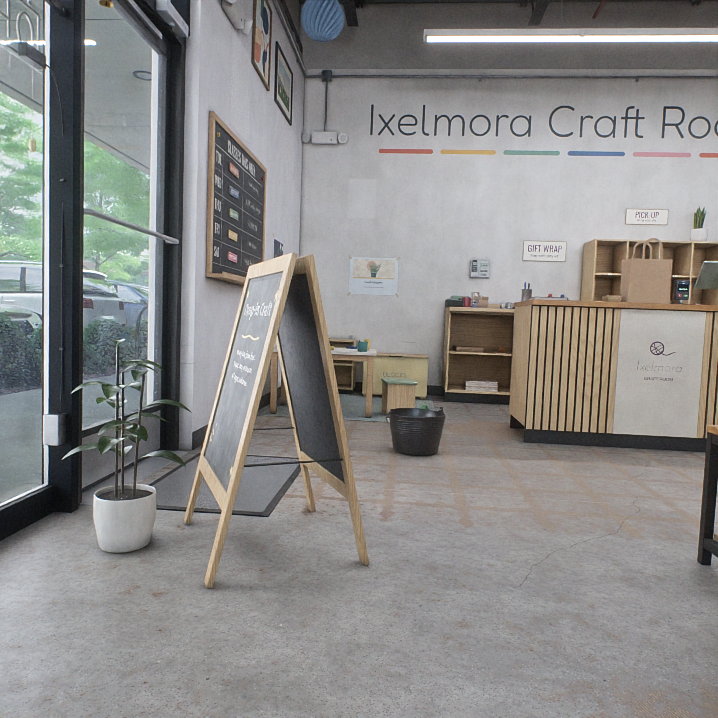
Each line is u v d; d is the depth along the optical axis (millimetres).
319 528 2051
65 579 1593
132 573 1644
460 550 1901
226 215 3507
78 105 2046
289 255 1605
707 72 5494
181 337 3113
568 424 3654
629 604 1571
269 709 1098
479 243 5776
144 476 2609
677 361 3575
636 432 3623
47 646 1274
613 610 1534
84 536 1899
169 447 3097
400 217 5828
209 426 2050
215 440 1936
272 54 4507
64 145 2030
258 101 4167
